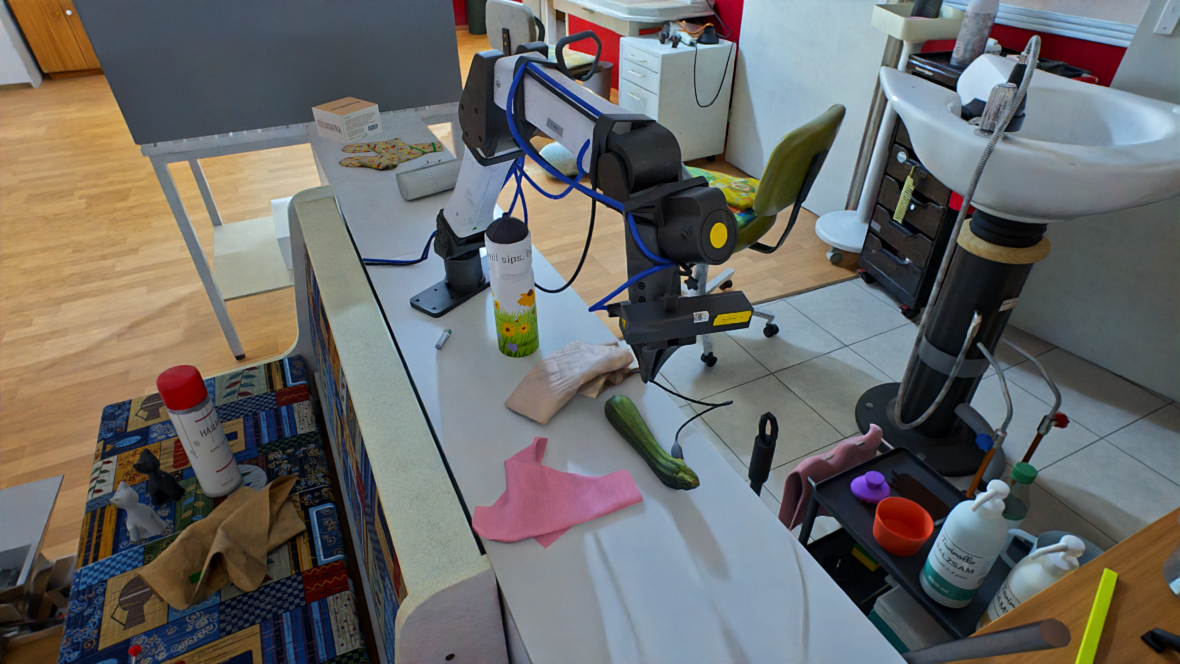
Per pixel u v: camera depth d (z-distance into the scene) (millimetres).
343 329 980
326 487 1199
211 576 1038
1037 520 1657
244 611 995
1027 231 1467
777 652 595
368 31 1846
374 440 790
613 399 822
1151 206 1885
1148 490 1733
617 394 885
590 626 617
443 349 971
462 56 5707
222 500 1168
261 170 3614
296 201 1351
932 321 1718
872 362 2180
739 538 695
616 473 756
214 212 2533
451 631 649
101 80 5140
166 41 1666
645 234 650
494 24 3494
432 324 1025
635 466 779
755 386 2086
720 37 3489
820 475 1421
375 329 979
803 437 1900
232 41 1724
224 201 3284
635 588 648
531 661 594
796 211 1919
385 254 1211
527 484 742
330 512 1152
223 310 2112
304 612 993
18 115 4431
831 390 2067
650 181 636
